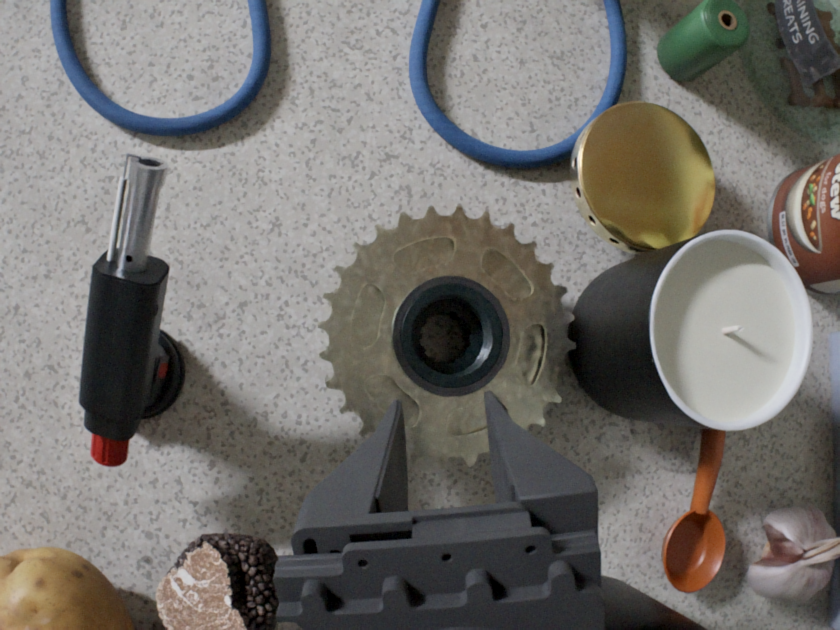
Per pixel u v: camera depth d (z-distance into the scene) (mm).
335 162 391
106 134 371
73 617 286
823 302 437
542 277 366
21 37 367
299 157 388
